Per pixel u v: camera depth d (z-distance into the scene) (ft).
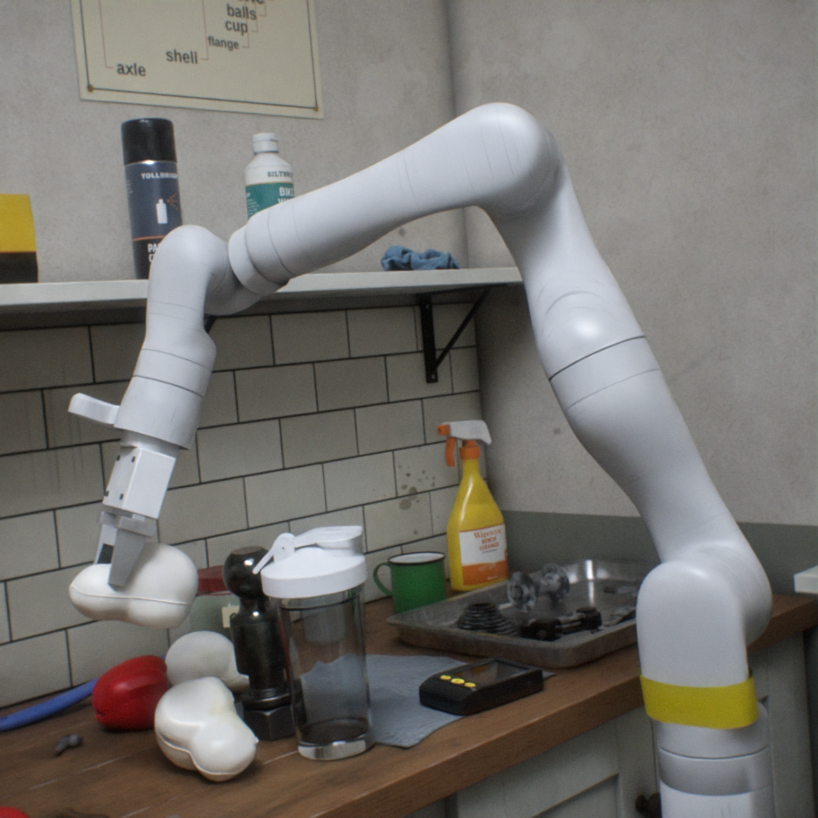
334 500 6.308
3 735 4.689
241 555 4.317
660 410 3.453
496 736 4.203
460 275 6.018
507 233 3.771
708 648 3.285
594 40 6.349
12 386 5.091
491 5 6.788
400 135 6.725
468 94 6.964
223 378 5.835
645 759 4.918
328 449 6.286
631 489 3.571
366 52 6.559
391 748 4.166
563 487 6.775
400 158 3.643
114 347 5.429
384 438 6.561
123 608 3.823
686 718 3.335
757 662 5.533
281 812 3.678
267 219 3.840
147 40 5.603
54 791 4.025
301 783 3.907
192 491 5.701
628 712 4.844
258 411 5.976
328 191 3.772
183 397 3.879
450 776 4.037
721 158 5.918
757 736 3.340
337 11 6.421
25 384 5.132
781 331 5.793
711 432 6.104
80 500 5.300
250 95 6.007
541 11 6.560
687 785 3.356
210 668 4.878
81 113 5.370
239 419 5.898
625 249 6.345
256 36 6.039
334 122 6.392
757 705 3.324
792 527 5.851
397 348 6.639
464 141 3.542
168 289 3.888
